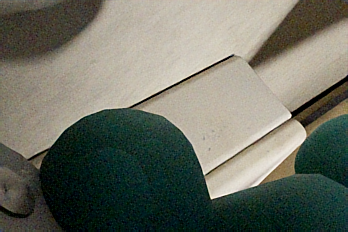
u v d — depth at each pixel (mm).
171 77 270
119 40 202
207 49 272
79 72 202
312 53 438
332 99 628
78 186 84
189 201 87
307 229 89
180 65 265
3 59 163
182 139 90
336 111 633
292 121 295
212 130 273
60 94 206
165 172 85
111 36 196
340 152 135
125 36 203
